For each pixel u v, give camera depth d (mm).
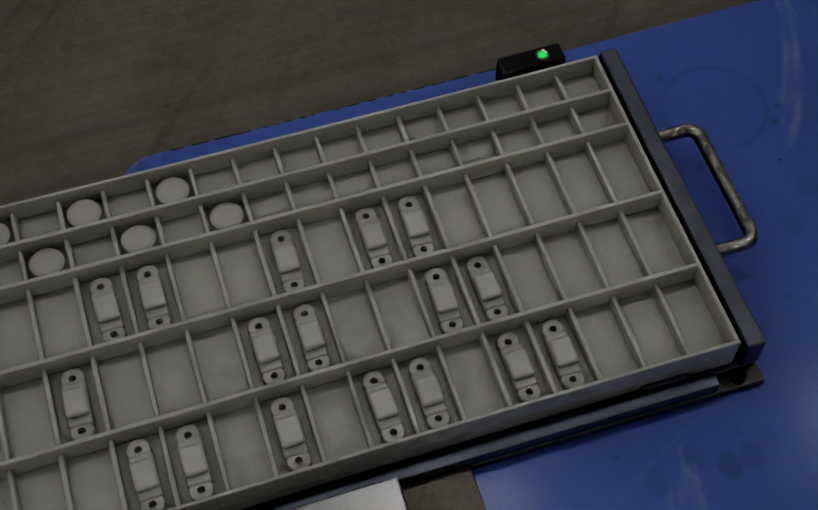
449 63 2096
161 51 2105
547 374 790
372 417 785
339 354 797
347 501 749
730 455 798
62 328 815
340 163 860
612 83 898
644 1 2161
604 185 861
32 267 826
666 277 819
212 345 809
